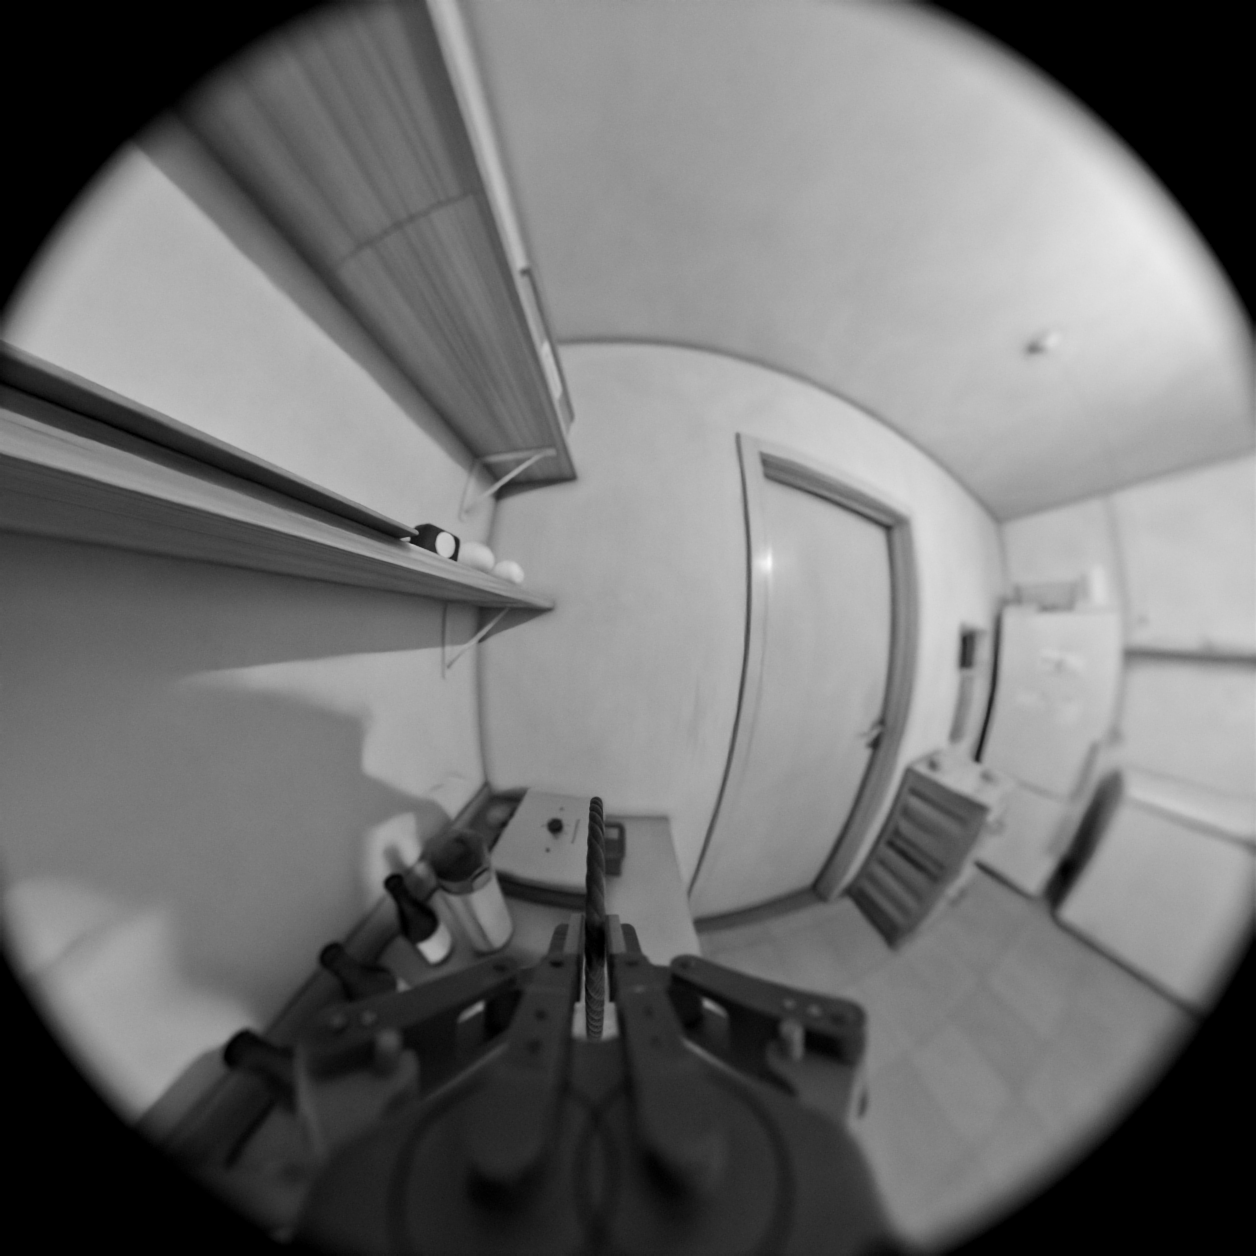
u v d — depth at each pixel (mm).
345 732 183
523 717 552
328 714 162
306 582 134
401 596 294
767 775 642
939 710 556
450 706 434
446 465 330
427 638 366
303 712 129
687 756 553
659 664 550
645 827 509
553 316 412
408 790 278
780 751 642
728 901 657
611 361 534
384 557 109
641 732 552
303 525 52
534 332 161
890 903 336
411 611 320
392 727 270
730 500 543
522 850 302
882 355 276
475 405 264
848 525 643
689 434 540
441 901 208
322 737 148
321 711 153
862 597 650
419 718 336
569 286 310
